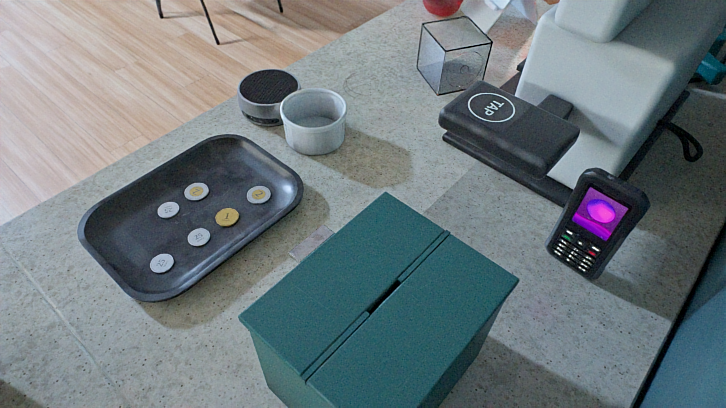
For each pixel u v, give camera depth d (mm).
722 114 716
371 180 609
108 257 509
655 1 515
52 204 569
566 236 502
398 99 719
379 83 744
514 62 791
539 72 526
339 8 2759
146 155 627
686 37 468
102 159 1917
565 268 530
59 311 480
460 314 346
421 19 874
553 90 527
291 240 544
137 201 567
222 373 444
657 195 605
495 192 601
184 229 546
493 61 792
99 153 1938
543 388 443
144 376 440
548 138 472
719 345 349
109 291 496
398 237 390
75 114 2091
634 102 476
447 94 730
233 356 455
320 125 668
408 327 338
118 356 452
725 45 844
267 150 639
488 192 601
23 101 2139
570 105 516
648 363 461
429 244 386
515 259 536
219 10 2708
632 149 527
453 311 348
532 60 524
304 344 328
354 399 305
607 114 501
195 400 428
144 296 473
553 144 467
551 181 599
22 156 1916
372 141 656
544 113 498
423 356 325
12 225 548
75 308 483
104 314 479
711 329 389
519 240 553
